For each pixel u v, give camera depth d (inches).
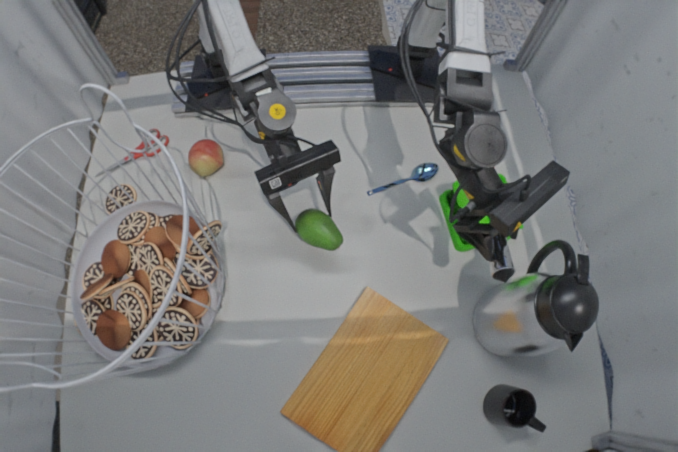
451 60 18.05
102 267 27.59
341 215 31.36
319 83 35.57
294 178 20.37
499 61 82.80
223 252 29.77
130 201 30.58
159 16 84.63
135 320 25.61
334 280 29.38
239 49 20.79
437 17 24.73
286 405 25.16
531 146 34.98
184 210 17.33
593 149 29.13
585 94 29.17
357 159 33.35
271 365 26.81
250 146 33.40
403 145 34.11
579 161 31.32
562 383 26.84
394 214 31.60
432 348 27.07
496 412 23.68
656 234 22.31
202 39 27.23
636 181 24.14
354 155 33.48
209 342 27.15
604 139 27.52
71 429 23.66
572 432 25.33
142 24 83.45
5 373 19.74
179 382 25.88
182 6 86.34
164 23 83.79
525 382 26.88
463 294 29.37
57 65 26.40
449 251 30.64
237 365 26.66
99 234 28.28
